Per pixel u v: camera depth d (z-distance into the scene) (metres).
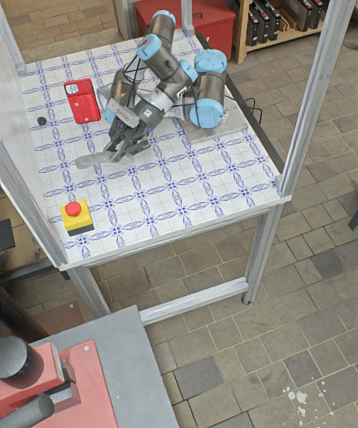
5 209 1.965
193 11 2.538
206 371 1.728
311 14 2.757
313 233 2.065
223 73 1.166
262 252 1.479
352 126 2.444
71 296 1.930
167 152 1.267
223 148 1.268
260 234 1.354
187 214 1.143
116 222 1.137
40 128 1.342
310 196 2.186
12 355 0.674
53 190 1.204
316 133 2.424
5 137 0.919
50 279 1.980
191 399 1.673
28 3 3.276
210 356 1.760
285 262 1.984
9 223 1.099
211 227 1.187
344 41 2.878
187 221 1.131
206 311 1.867
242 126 1.292
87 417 0.904
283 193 1.148
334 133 2.419
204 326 1.833
